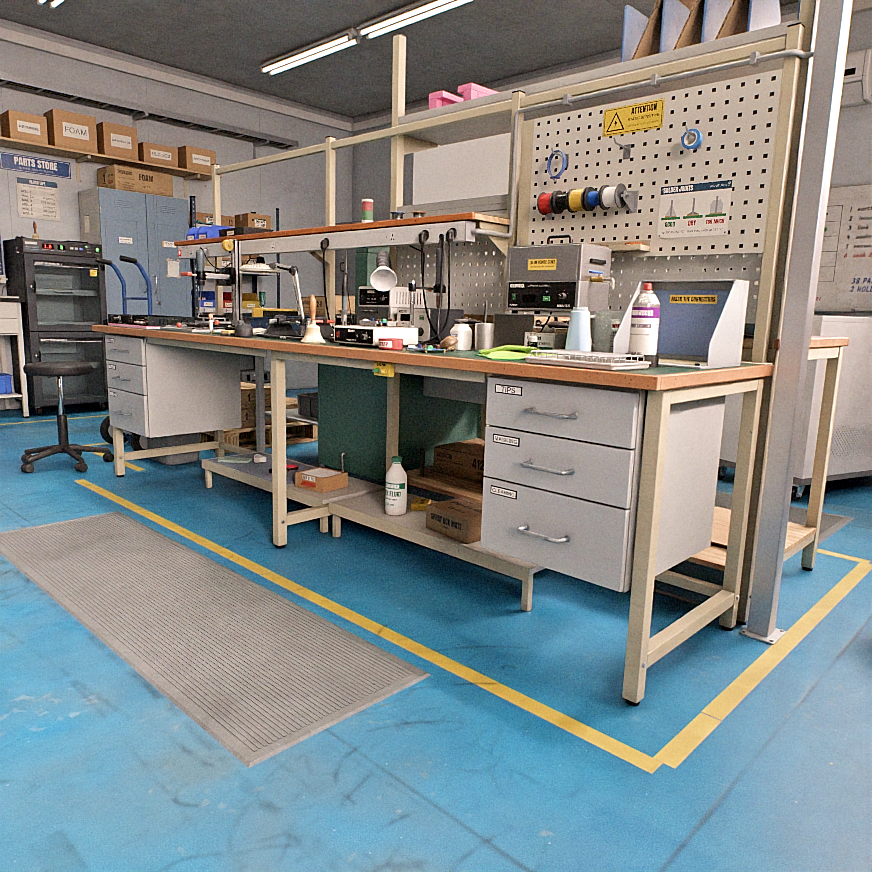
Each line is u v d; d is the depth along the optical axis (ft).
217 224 12.447
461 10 16.134
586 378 5.044
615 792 4.366
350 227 8.811
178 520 9.577
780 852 3.914
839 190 15.014
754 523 6.606
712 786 4.450
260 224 21.826
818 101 5.757
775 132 5.968
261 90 22.571
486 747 4.779
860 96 14.281
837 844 3.986
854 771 4.641
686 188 6.542
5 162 17.882
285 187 23.895
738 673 5.883
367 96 22.870
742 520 6.453
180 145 21.083
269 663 5.790
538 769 4.565
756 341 6.267
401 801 4.229
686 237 6.598
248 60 19.845
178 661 5.782
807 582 7.989
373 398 10.483
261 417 13.367
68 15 17.086
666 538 5.625
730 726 5.113
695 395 5.280
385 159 24.561
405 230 8.160
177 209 19.772
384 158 24.590
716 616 6.305
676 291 6.213
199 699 5.232
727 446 12.578
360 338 7.122
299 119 23.910
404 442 10.473
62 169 18.852
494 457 5.874
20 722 4.904
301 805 4.170
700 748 4.840
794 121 6.002
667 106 6.587
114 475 11.950
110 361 11.232
